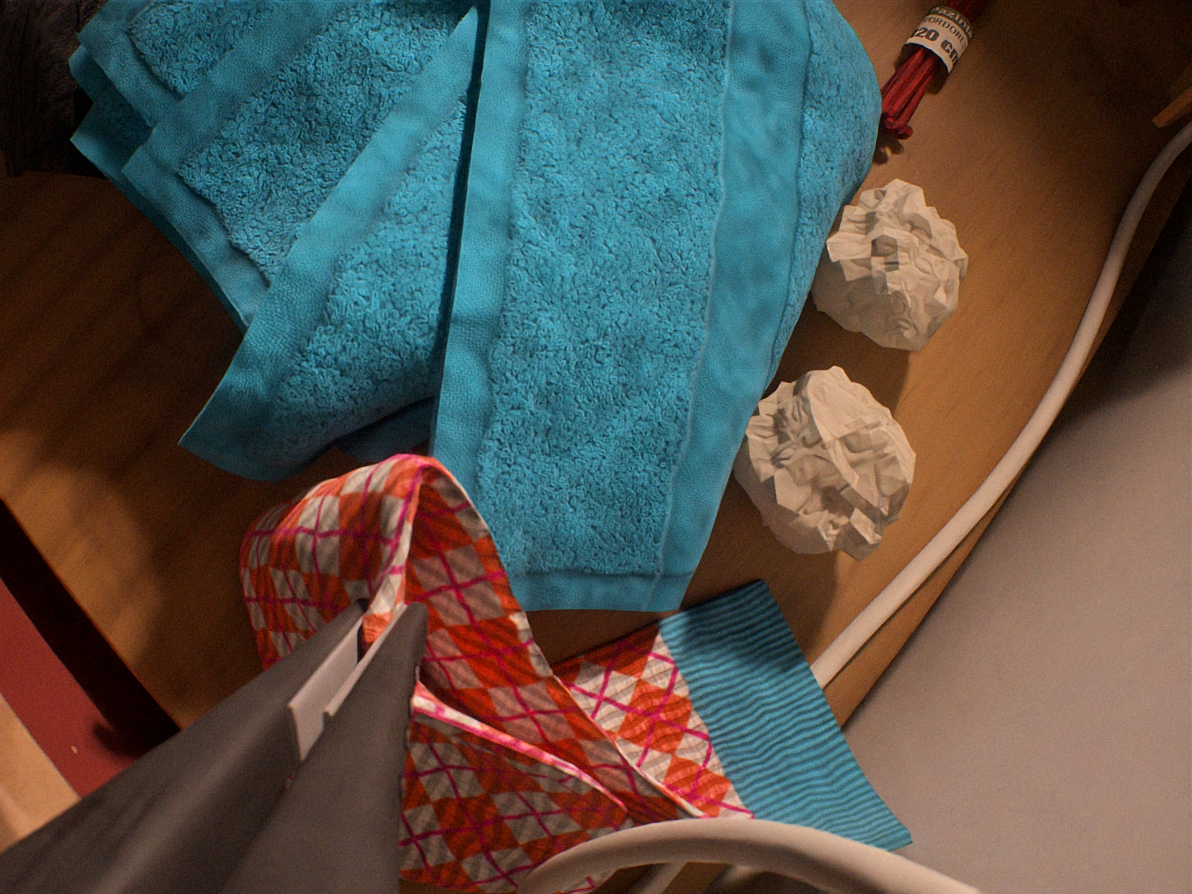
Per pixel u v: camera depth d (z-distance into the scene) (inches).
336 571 5.18
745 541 7.77
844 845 2.80
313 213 5.93
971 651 7.75
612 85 6.11
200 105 5.57
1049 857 4.48
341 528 5.15
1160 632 5.17
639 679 7.21
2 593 7.64
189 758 2.80
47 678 7.19
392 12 5.71
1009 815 5.21
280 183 5.96
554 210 5.77
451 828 6.02
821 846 2.90
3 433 7.48
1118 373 9.32
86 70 5.57
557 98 5.94
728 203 6.38
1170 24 10.25
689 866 6.99
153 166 5.70
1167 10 10.33
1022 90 9.48
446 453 5.47
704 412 6.40
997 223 8.89
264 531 6.26
